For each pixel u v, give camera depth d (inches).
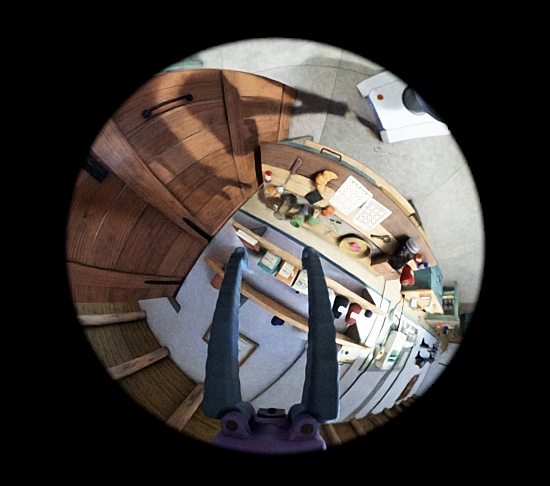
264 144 15.10
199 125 7.16
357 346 12.98
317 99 10.06
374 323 21.10
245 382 14.72
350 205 17.13
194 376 12.32
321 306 4.07
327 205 21.32
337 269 29.76
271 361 19.07
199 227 24.31
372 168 20.99
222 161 17.79
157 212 11.13
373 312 18.86
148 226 10.31
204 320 22.97
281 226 34.92
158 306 21.82
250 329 23.20
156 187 8.41
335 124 15.84
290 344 21.53
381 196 10.82
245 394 11.87
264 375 16.59
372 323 21.62
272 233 33.92
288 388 13.89
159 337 16.35
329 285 20.88
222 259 30.44
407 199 17.36
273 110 13.67
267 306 17.80
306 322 19.50
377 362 12.20
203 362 16.36
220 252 31.27
